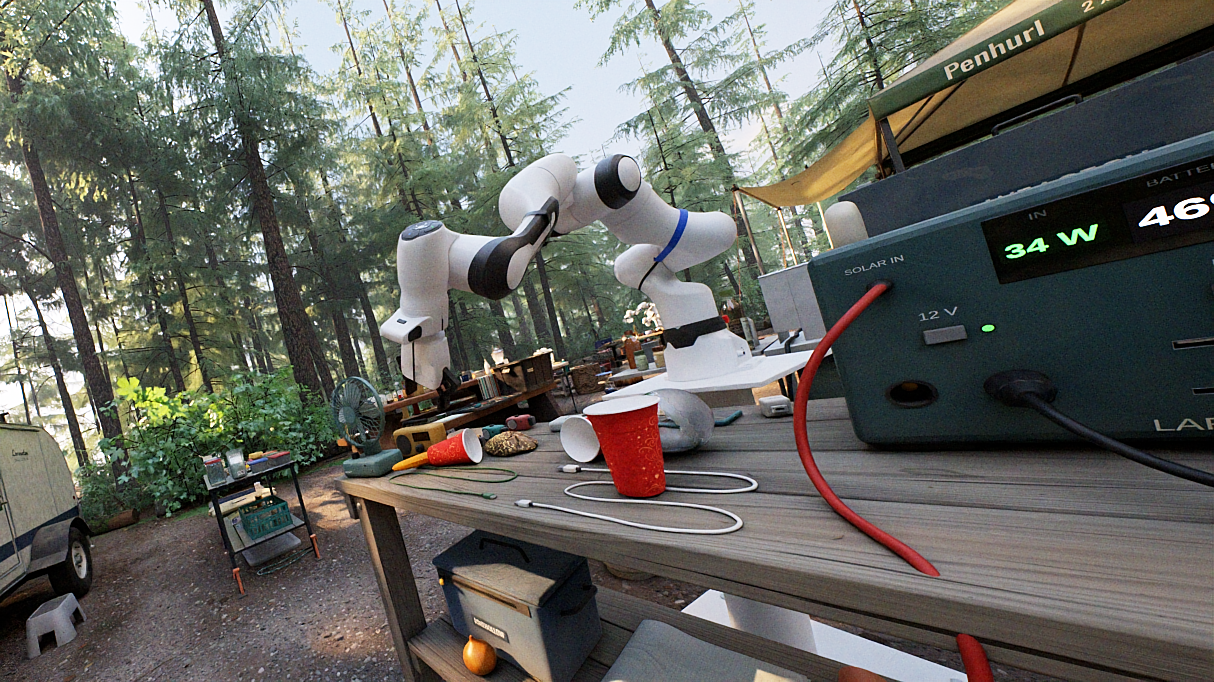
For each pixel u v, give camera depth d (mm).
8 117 10338
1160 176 188
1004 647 154
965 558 183
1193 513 163
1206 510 162
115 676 1538
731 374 724
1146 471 197
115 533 5089
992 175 690
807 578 213
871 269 292
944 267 260
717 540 268
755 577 236
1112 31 2204
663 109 16636
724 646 605
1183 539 153
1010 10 1881
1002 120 2852
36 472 2894
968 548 188
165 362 11897
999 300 243
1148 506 175
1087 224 209
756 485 322
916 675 684
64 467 3558
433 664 777
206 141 12270
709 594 1080
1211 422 190
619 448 373
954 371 266
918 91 1887
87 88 11345
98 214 15785
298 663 1340
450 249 565
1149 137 555
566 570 679
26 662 1854
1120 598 139
